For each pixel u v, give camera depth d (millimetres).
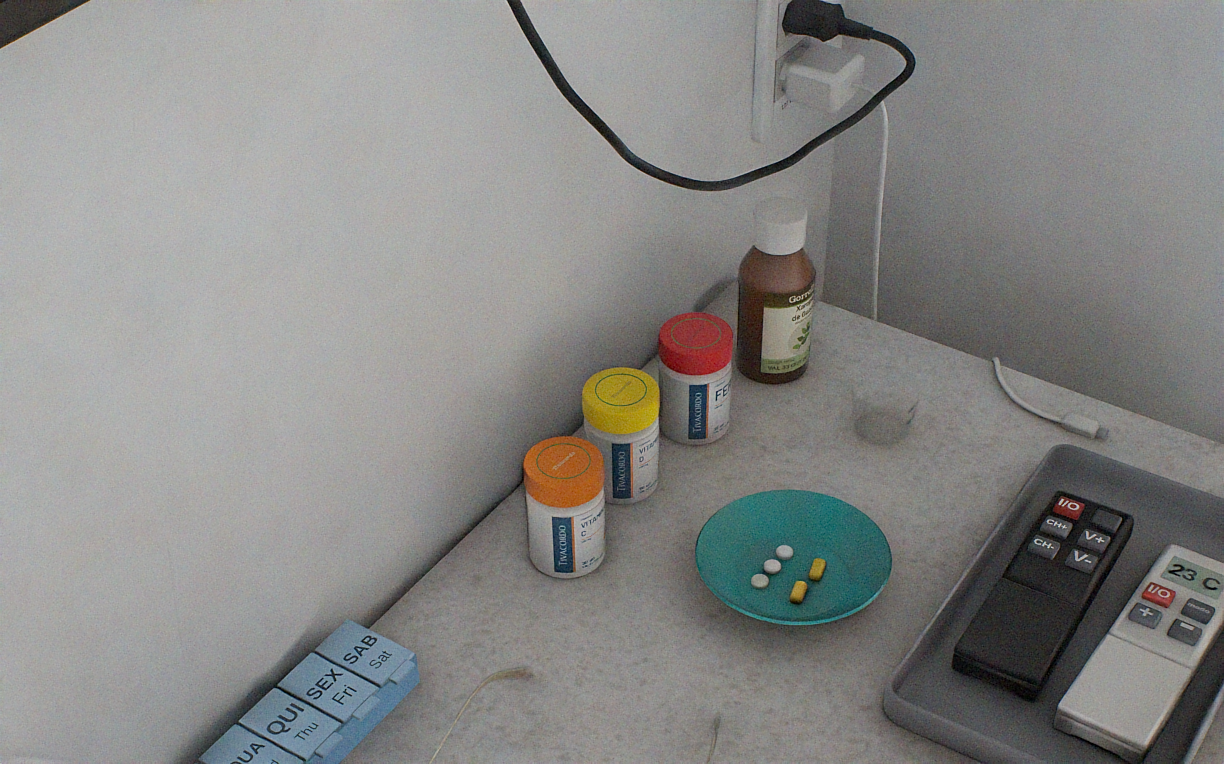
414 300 949
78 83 699
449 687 975
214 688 923
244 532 896
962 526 1062
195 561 871
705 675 978
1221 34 1125
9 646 782
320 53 814
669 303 1206
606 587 1030
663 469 1106
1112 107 1196
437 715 961
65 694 825
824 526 1048
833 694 966
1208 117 1161
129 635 849
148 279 772
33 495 761
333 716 929
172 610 870
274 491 905
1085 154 1227
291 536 932
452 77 905
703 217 1203
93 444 780
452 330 991
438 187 930
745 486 1093
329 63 821
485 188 967
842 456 1112
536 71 968
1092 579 996
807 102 1197
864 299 1411
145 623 856
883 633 998
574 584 1033
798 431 1131
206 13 744
